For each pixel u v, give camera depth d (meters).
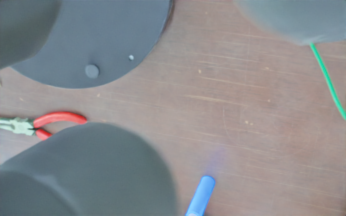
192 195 0.681
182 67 0.577
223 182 0.650
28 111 0.699
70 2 0.537
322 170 0.590
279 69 0.539
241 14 0.520
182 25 0.549
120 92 0.627
